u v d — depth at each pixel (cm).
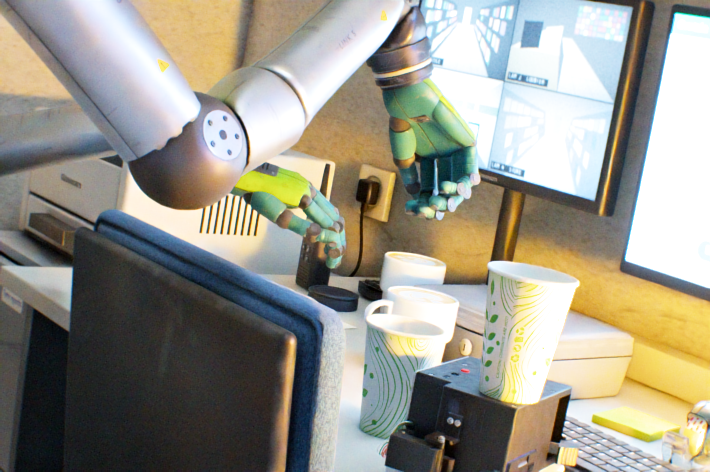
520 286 108.7
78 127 142.2
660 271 157.6
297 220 145.5
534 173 174.3
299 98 110.0
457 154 133.4
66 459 138.5
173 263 122.7
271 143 106.6
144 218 186.4
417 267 176.4
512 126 177.8
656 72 176.5
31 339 172.4
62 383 176.9
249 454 108.9
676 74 156.3
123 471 127.8
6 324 197.8
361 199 220.0
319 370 105.7
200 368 114.5
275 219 145.5
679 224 155.4
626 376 172.1
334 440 108.0
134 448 125.5
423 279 176.9
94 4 94.3
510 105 178.2
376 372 126.1
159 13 241.9
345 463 117.8
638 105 178.8
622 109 163.4
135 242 128.7
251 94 105.2
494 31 181.1
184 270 121.0
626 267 161.7
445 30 188.9
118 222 132.1
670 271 156.2
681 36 155.8
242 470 110.0
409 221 215.5
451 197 132.1
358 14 119.0
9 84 226.9
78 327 134.0
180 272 121.2
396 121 131.5
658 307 175.1
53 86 232.3
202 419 114.8
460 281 205.5
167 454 120.3
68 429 137.6
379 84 128.5
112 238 132.1
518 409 109.8
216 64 252.3
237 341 109.4
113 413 128.7
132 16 96.9
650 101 177.2
